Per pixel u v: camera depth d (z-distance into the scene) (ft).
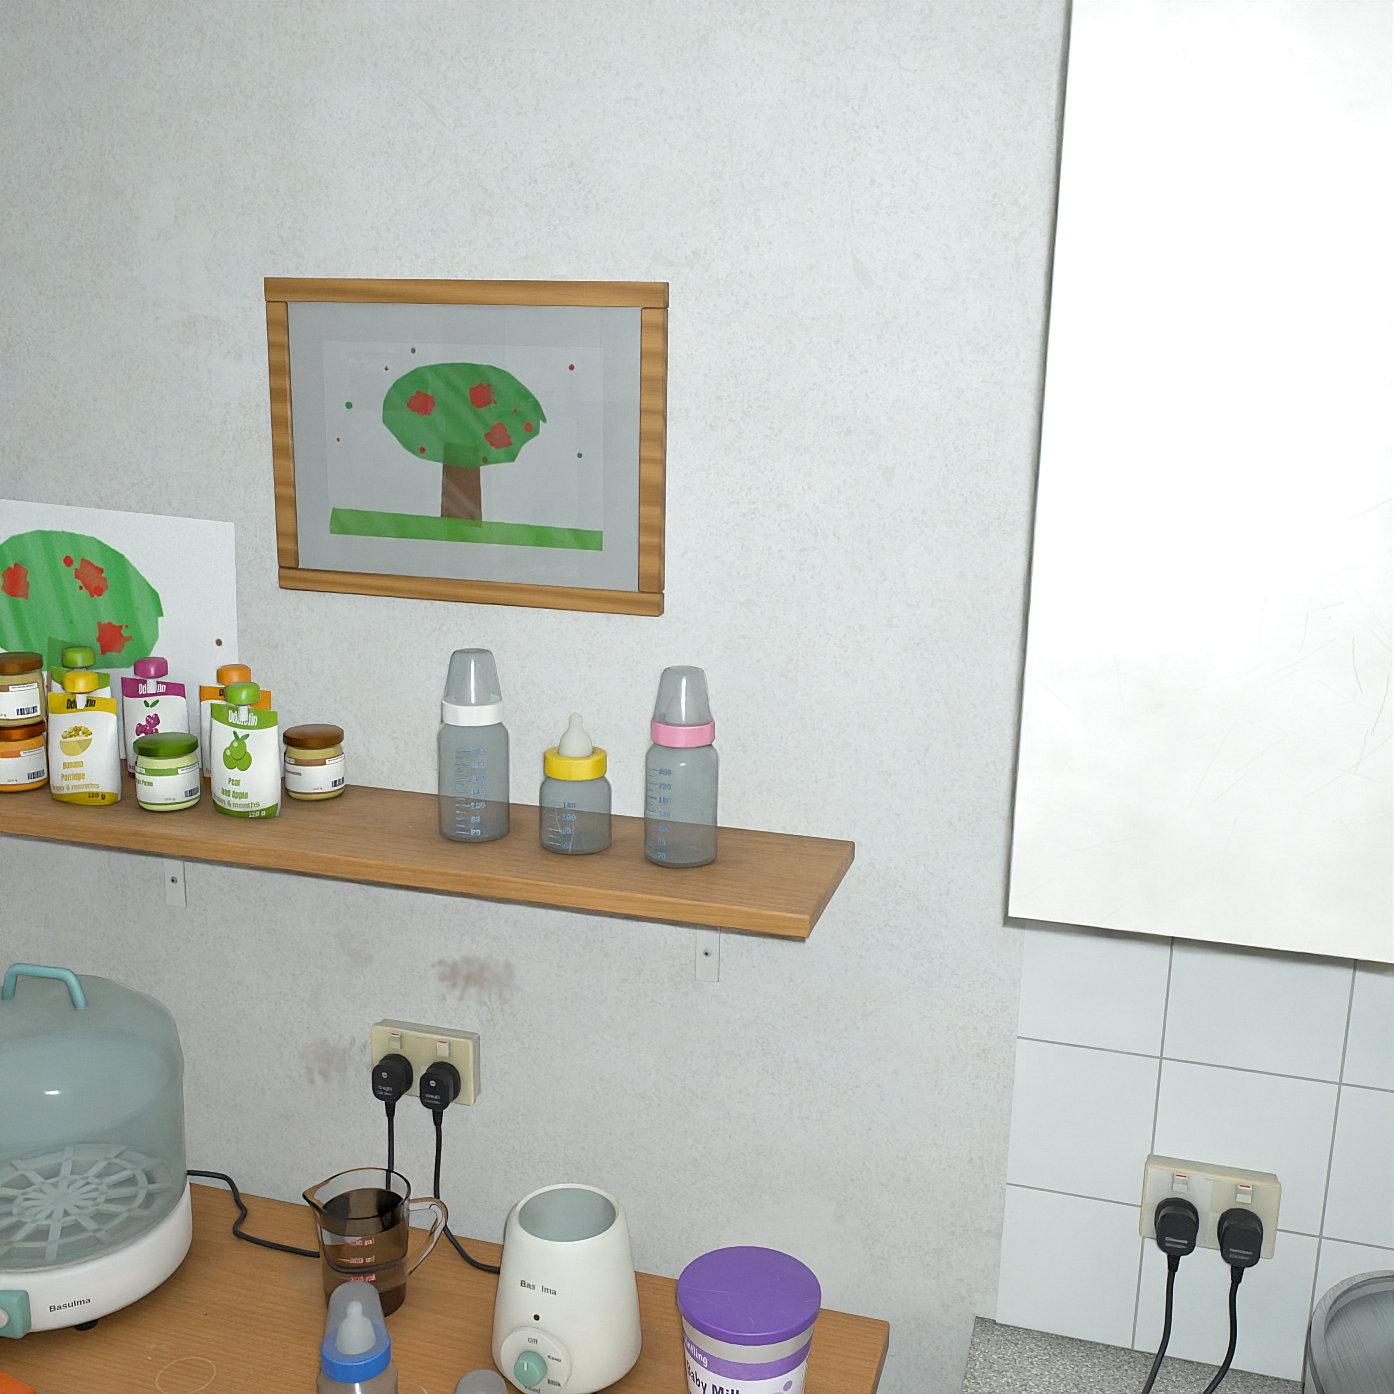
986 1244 4.720
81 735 4.709
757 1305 4.157
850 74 4.100
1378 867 3.097
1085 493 3.105
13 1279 4.520
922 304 4.174
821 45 4.105
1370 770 3.061
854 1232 4.842
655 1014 4.880
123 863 5.357
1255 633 3.068
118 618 5.139
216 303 4.787
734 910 4.002
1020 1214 4.637
